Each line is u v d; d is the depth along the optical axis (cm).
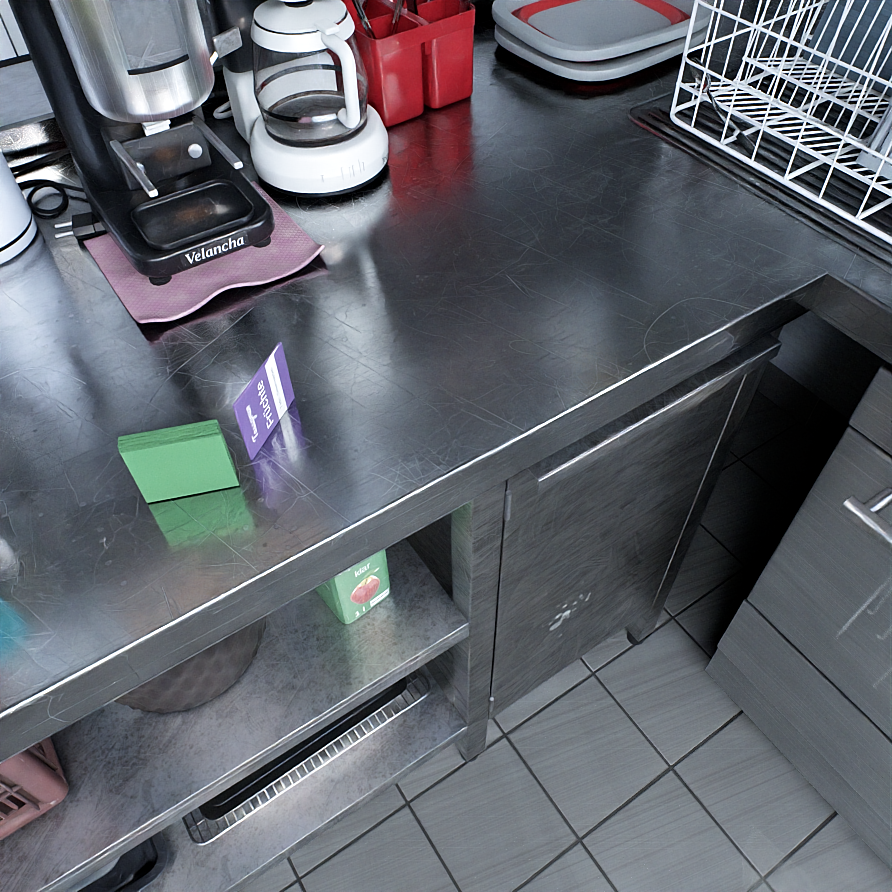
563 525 88.0
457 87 98.5
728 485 171.4
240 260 78.8
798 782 130.8
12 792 71.8
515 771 132.6
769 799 129.1
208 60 66.5
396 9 91.9
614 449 82.5
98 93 63.6
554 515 84.8
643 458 88.6
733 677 131.4
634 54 107.8
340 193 85.8
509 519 79.1
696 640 147.7
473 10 92.8
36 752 75.0
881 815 111.9
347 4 89.4
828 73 100.9
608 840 125.5
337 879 122.4
